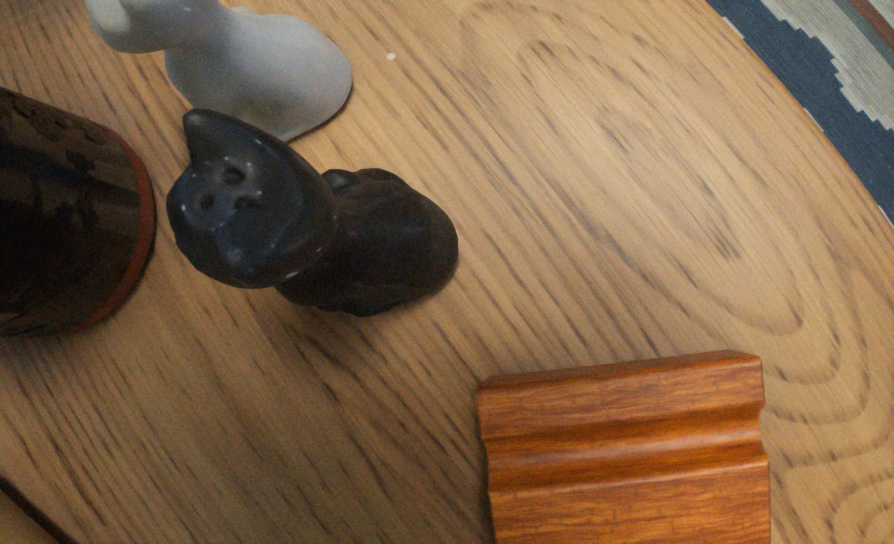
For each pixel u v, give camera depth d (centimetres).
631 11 22.4
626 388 18.2
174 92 24.8
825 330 20.7
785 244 21.1
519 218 22.5
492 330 22.4
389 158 23.3
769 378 20.9
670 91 22.0
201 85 18.6
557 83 22.6
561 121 22.5
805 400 20.6
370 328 23.0
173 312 24.1
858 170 89.9
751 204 21.4
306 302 18.5
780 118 21.4
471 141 22.9
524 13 23.0
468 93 23.0
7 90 18.6
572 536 18.1
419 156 23.1
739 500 17.4
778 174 21.3
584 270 22.1
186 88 18.8
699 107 21.8
